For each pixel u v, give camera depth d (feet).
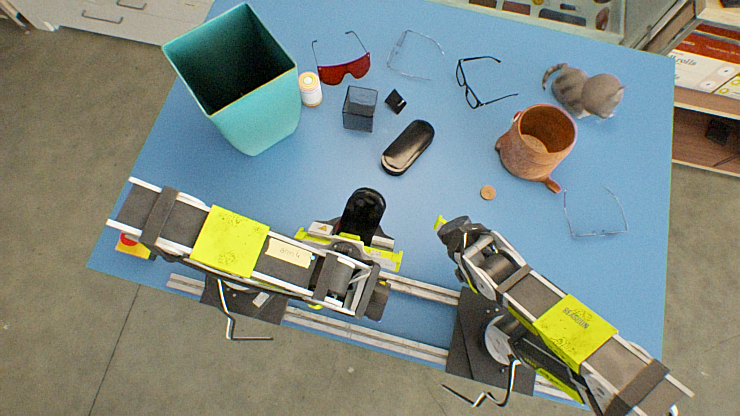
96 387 5.532
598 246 3.209
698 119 6.463
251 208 3.260
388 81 3.637
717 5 3.761
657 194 3.350
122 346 5.699
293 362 5.674
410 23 3.835
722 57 4.622
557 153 2.925
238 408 5.485
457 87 3.630
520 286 1.954
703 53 4.634
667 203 3.327
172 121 3.485
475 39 3.791
